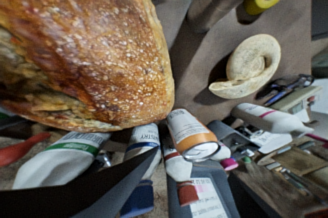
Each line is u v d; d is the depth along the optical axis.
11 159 0.101
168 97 0.092
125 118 0.072
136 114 0.075
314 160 0.715
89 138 0.117
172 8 0.101
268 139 0.404
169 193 0.195
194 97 0.182
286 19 0.133
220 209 0.244
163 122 0.205
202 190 0.260
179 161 0.150
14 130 0.144
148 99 0.070
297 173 0.732
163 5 0.098
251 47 0.114
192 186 0.126
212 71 0.157
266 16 0.125
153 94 0.071
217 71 0.159
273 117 0.157
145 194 0.081
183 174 0.138
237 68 0.127
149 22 0.057
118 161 0.577
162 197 0.603
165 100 0.088
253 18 0.123
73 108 0.054
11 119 0.105
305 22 0.141
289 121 0.143
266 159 0.916
